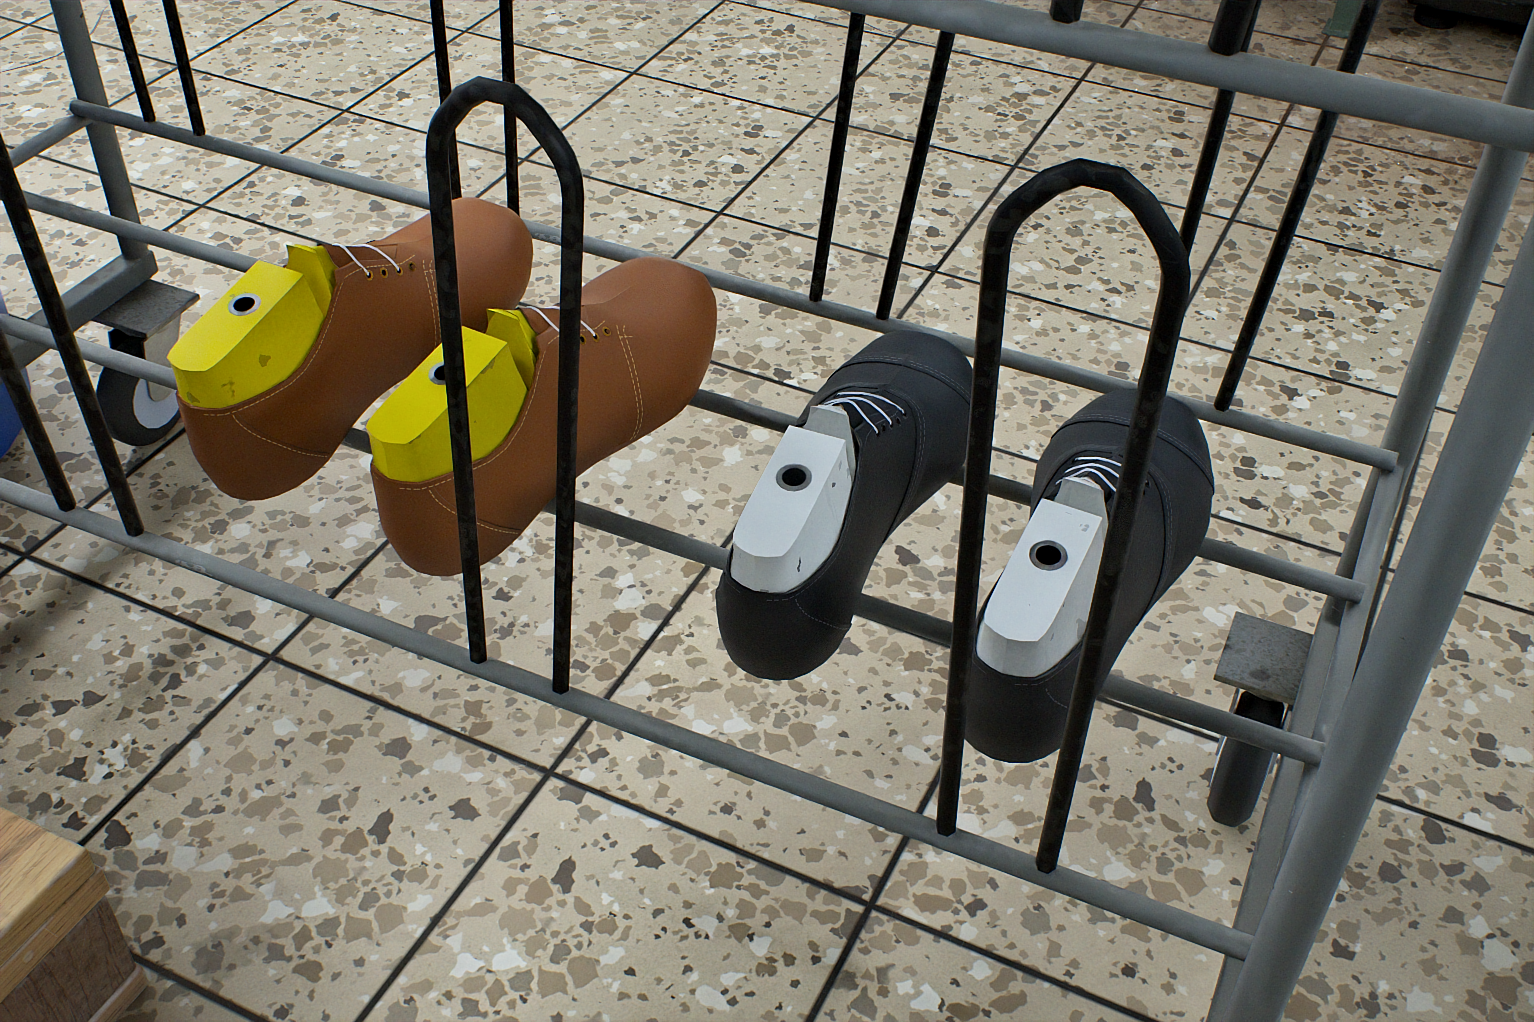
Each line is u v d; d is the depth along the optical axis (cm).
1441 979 102.7
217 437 86.9
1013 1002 100.8
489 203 104.8
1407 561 51.5
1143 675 122.4
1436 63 204.7
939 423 89.7
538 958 102.5
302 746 115.4
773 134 186.7
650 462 140.6
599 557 131.2
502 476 85.1
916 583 129.6
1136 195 49.0
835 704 119.5
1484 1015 100.8
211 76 194.9
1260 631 108.3
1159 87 197.9
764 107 191.7
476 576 76.5
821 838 110.1
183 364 84.4
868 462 82.5
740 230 170.4
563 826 110.5
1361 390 150.9
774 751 115.9
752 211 173.4
